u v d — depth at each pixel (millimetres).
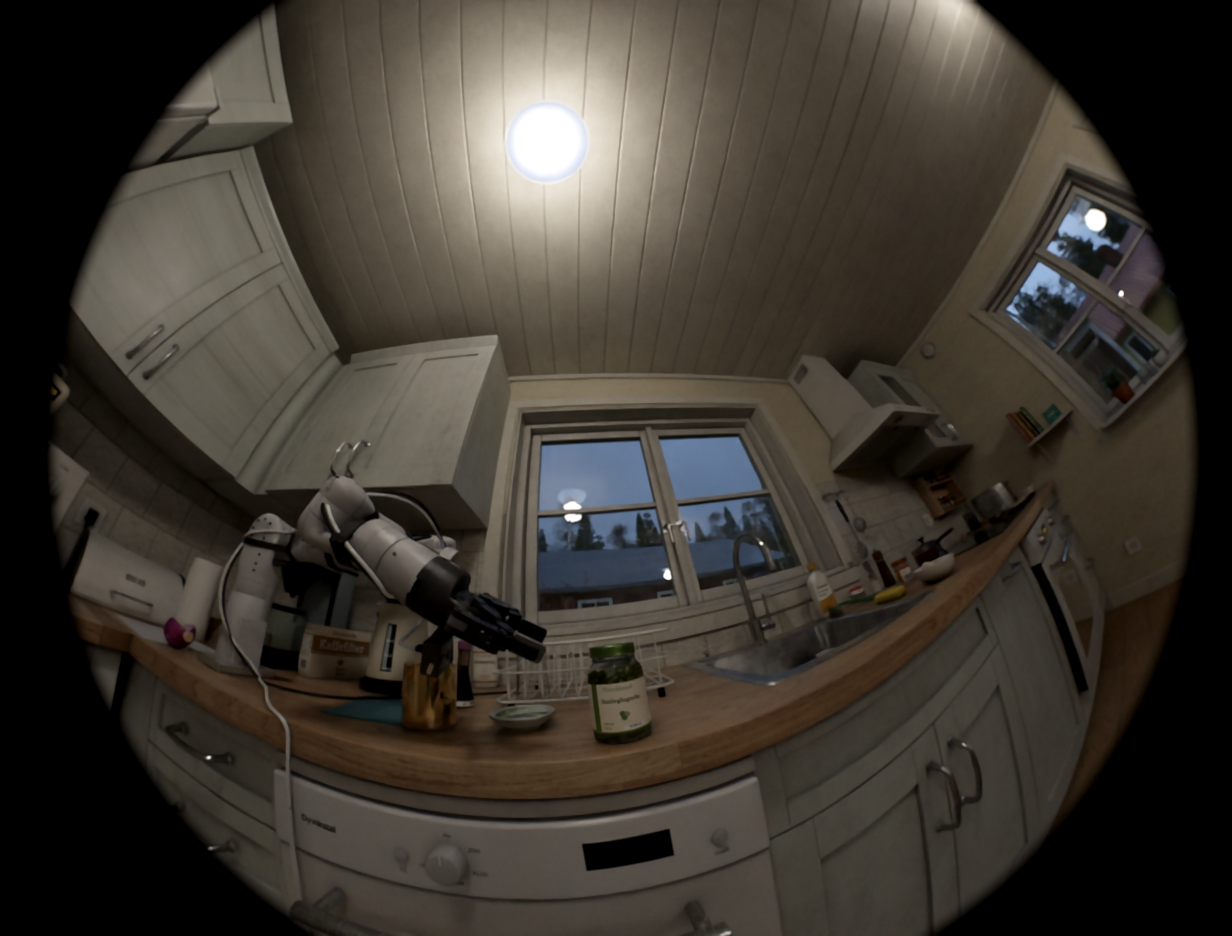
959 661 250
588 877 101
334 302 880
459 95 439
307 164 398
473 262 961
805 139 636
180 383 253
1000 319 887
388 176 582
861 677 231
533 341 1341
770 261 1114
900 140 526
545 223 899
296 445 666
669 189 842
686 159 745
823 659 321
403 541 265
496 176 711
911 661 262
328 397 831
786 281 1203
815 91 462
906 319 1393
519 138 588
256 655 218
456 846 103
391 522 357
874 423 1016
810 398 1596
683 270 1140
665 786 175
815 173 750
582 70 453
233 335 414
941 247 921
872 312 1358
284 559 366
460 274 987
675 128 647
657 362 1572
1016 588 324
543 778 165
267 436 612
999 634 257
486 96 469
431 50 278
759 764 201
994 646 246
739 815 147
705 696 337
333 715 186
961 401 1259
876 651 257
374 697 303
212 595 273
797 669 326
